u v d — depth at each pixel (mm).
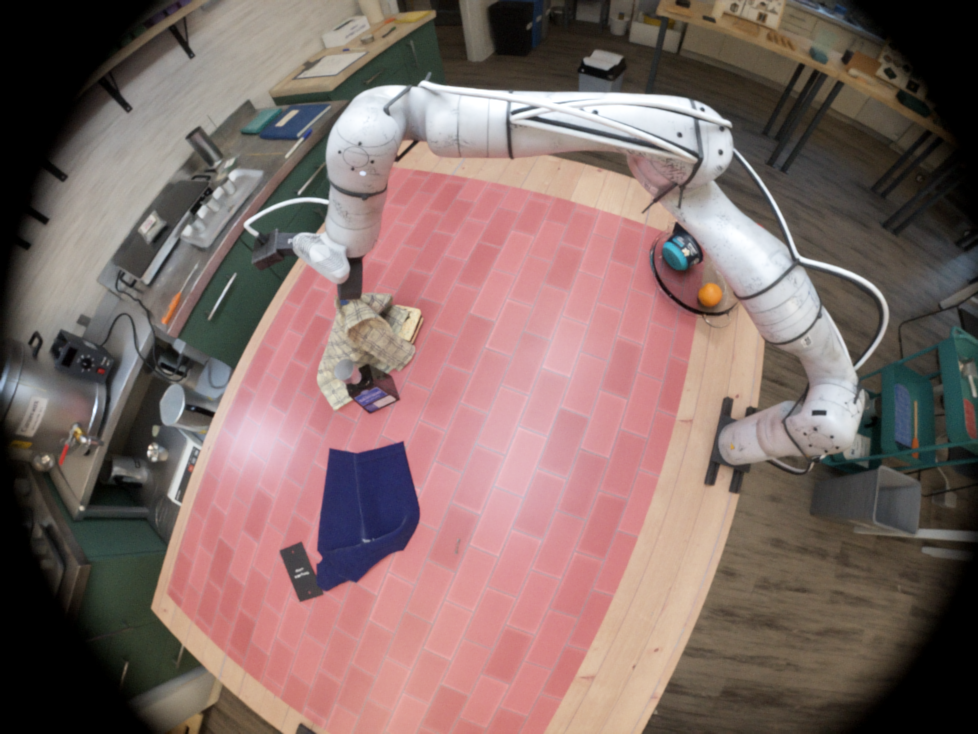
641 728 469
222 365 1046
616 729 474
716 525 609
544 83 2357
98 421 656
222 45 797
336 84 1061
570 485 665
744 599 1123
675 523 621
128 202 772
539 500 660
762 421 495
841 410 329
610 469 669
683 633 538
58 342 579
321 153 1009
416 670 547
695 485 643
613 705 496
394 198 949
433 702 519
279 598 602
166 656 769
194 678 884
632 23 2502
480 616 587
